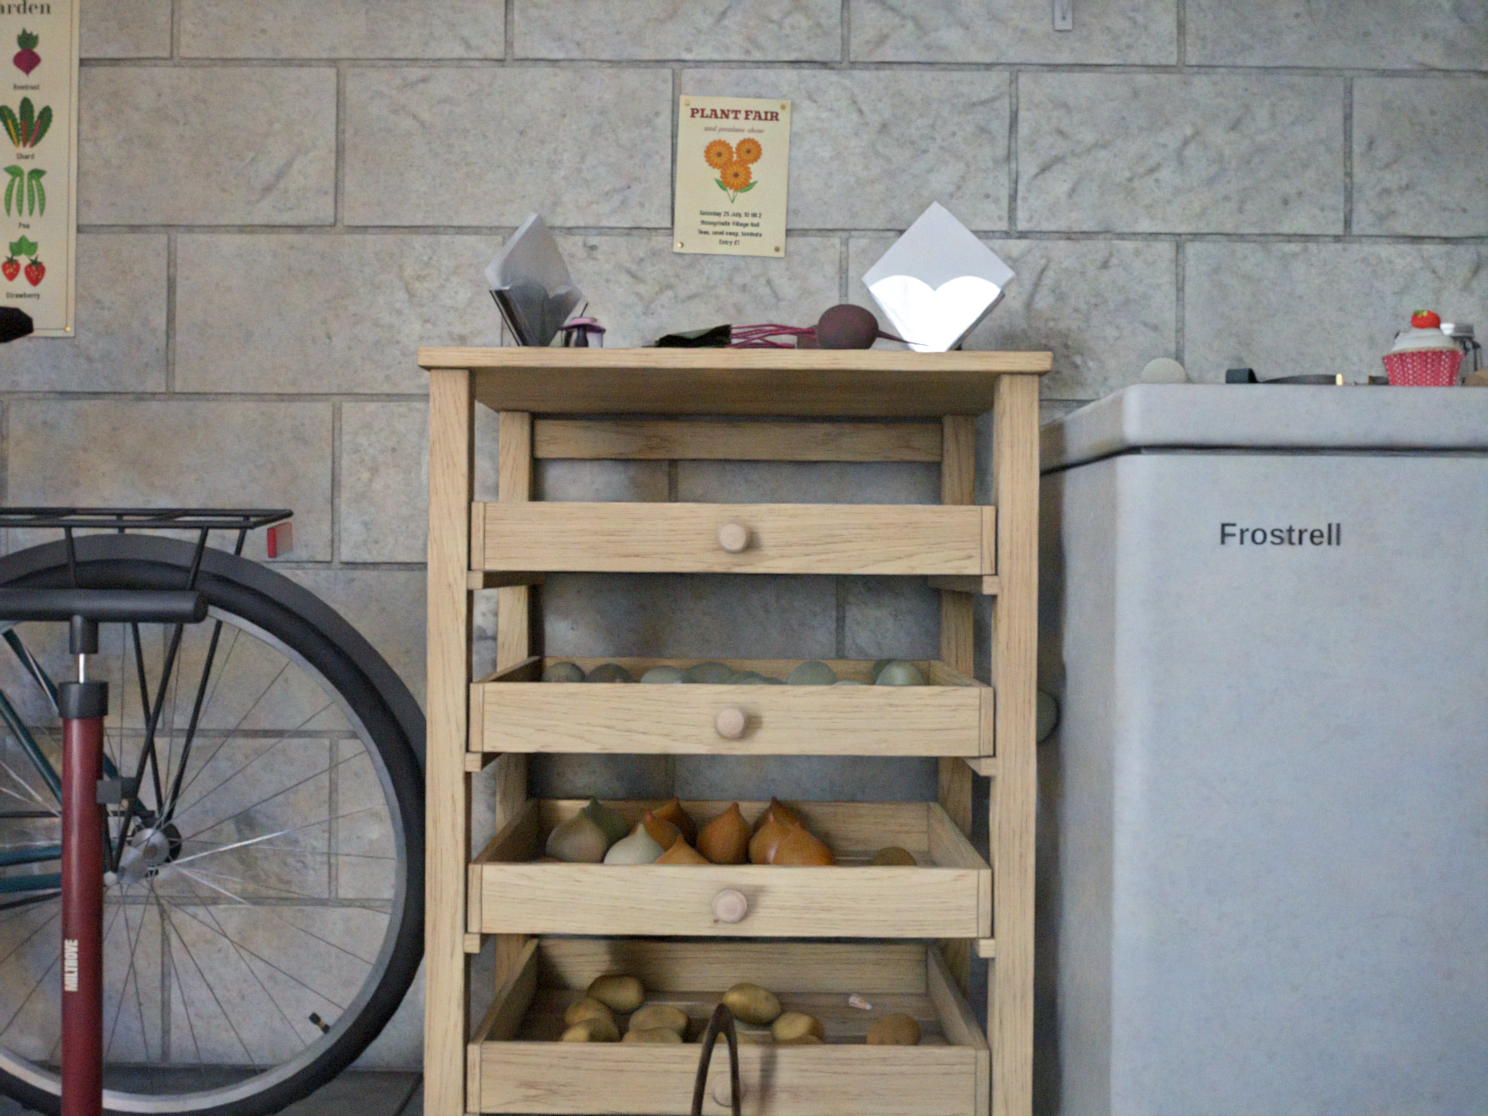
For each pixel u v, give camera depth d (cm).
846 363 140.3
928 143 186.1
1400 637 124.2
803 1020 157.2
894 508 142.1
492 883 142.2
